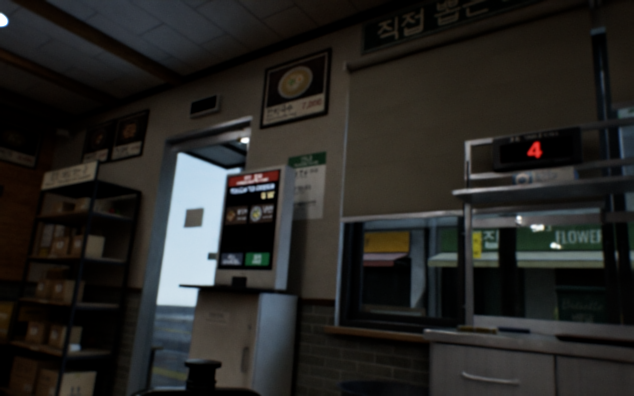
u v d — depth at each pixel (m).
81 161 4.481
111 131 4.265
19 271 4.576
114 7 2.891
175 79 3.666
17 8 2.973
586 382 1.262
